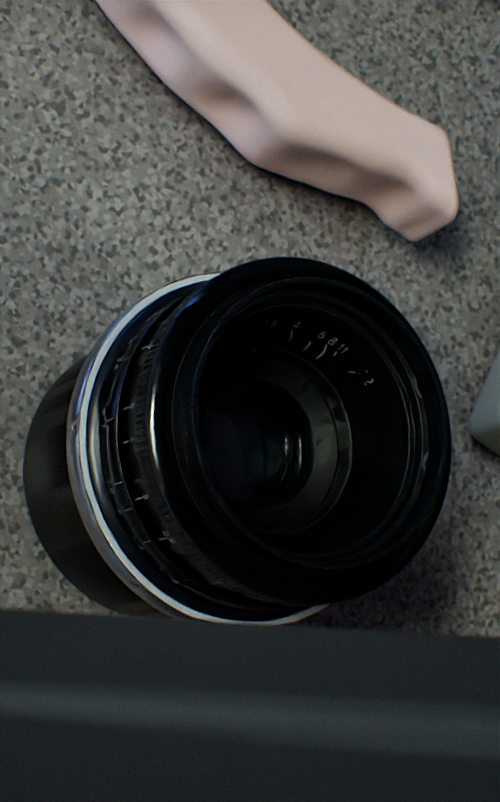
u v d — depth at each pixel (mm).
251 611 254
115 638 65
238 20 289
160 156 303
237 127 301
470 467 323
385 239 323
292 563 232
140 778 51
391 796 51
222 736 55
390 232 324
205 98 298
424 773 53
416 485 249
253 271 243
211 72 290
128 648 63
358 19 329
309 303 248
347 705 59
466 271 331
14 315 284
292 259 247
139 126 302
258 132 297
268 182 313
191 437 230
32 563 278
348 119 295
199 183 306
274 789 51
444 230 330
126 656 63
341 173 303
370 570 244
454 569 317
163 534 239
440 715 58
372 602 307
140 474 237
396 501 249
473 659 65
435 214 305
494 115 341
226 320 233
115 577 263
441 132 303
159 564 245
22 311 285
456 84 338
